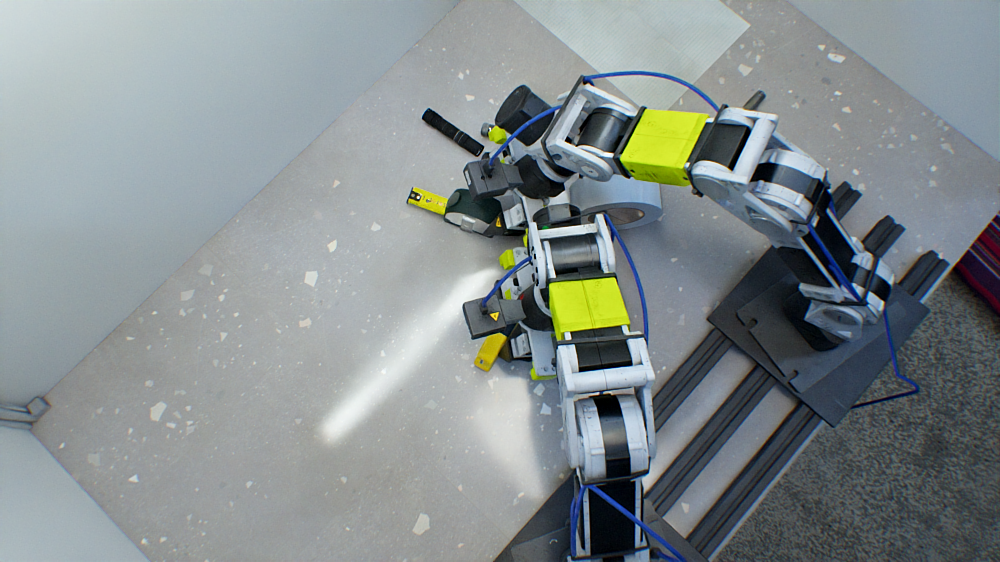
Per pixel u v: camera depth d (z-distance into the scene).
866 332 1.100
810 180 0.833
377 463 1.104
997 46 1.059
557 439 1.111
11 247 0.862
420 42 1.258
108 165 0.892
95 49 0.761
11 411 1.057
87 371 1.136
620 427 0.769
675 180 0.880
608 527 0.855
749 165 0.808
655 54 1.251
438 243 1.179
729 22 1.264
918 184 1.199
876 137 1.217
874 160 1.208
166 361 1.139
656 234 1.182
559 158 0.965
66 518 0.981
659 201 1.104
